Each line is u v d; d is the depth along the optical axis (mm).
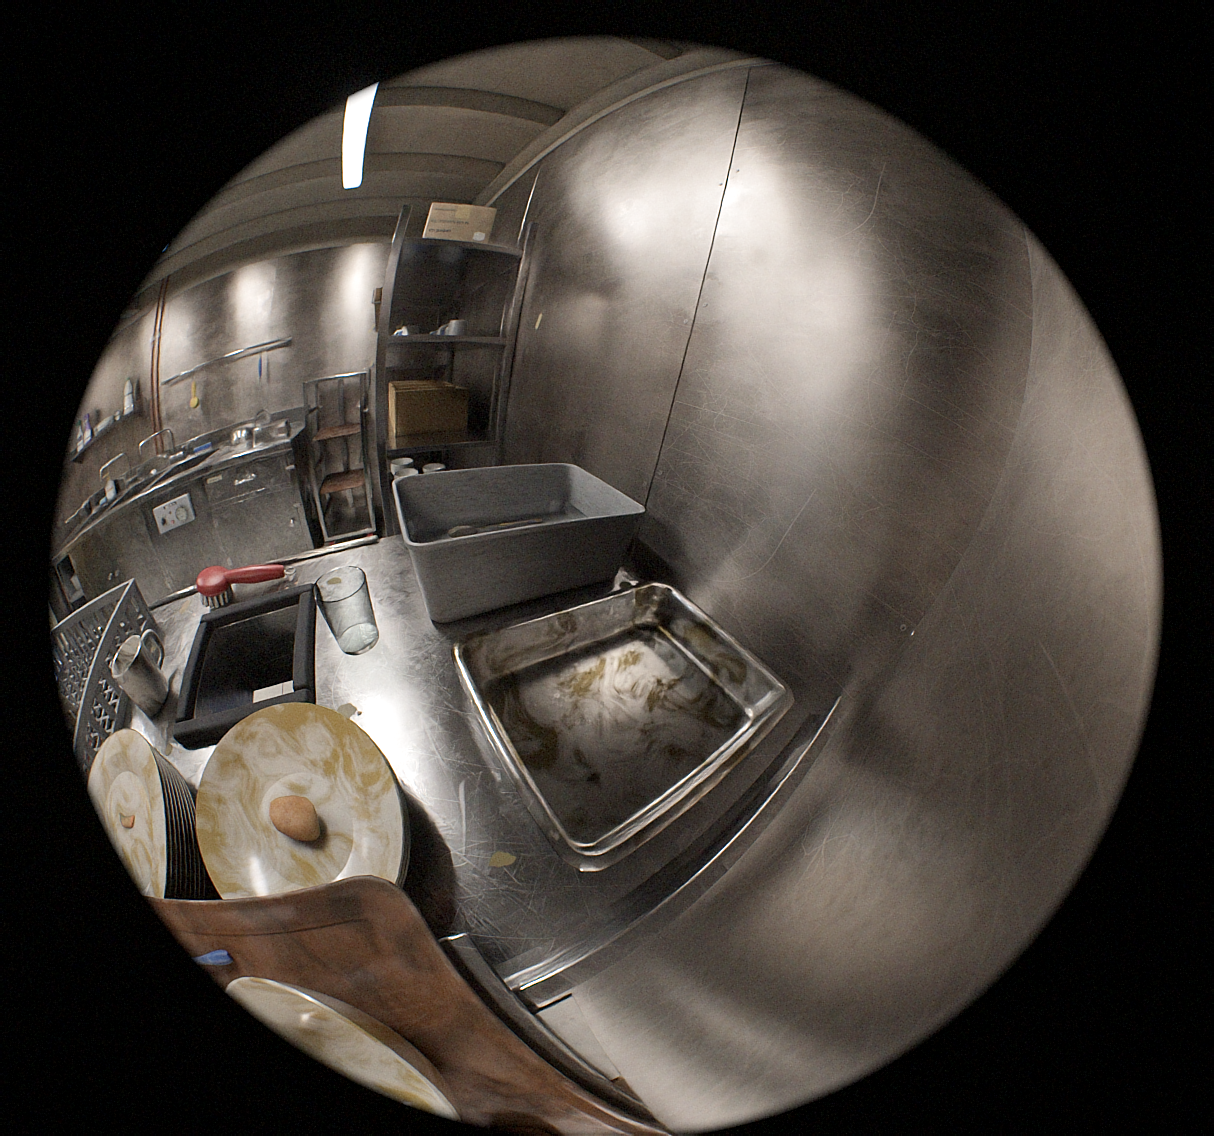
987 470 166
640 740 341
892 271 152
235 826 104
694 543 525
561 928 171
